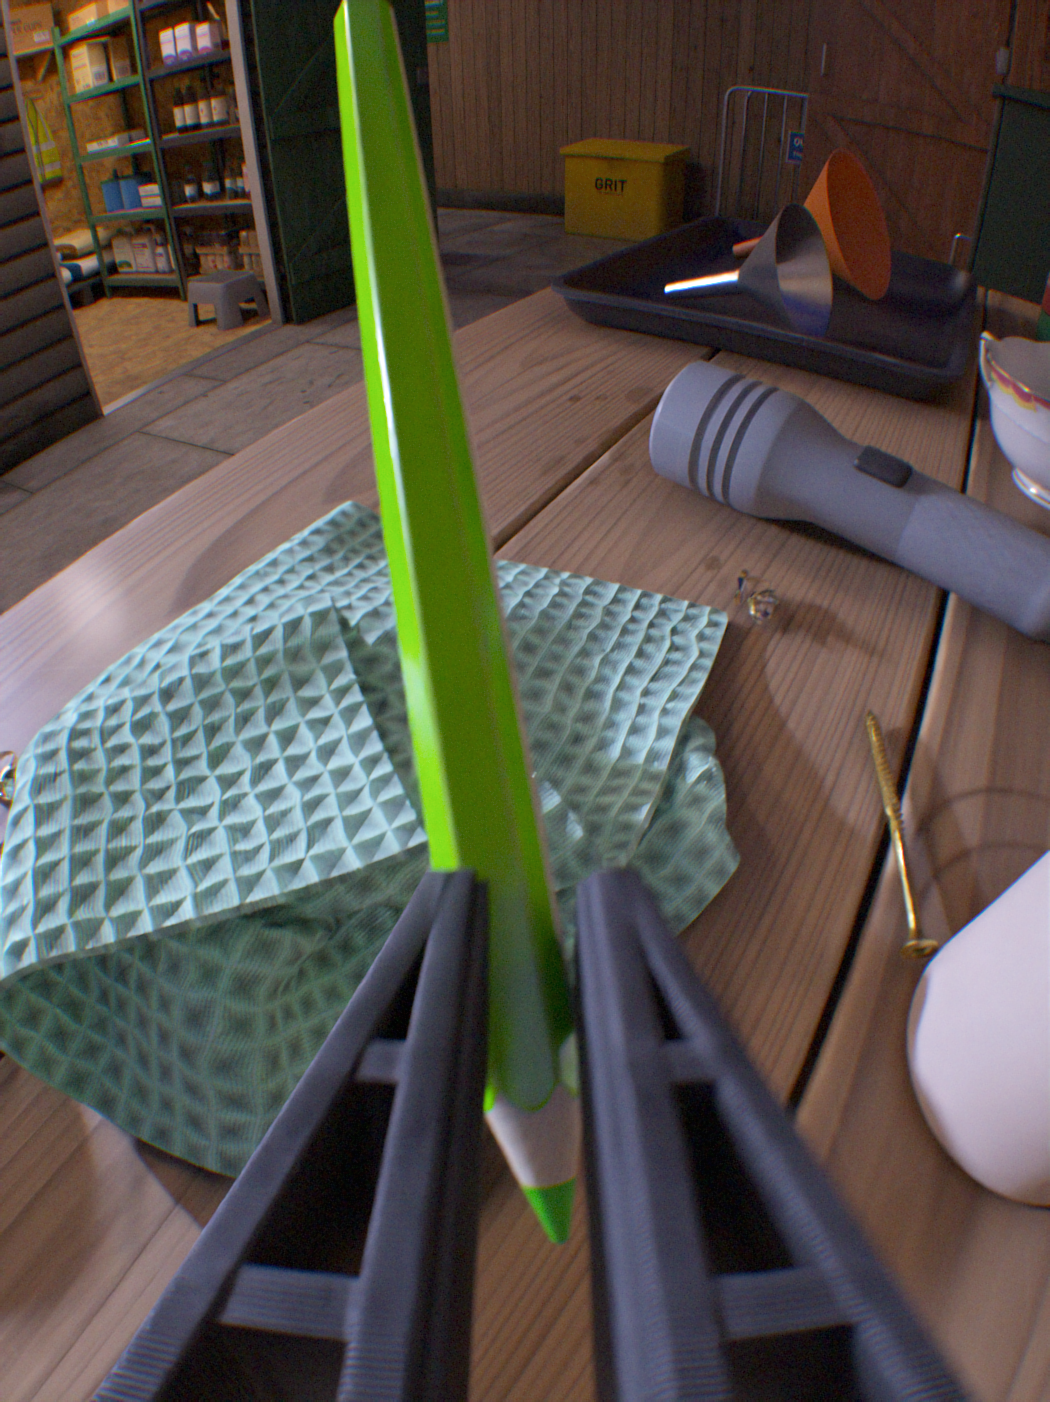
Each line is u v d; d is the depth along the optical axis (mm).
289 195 2735
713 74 3646
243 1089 114
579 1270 105
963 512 202
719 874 151
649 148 3914
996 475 283
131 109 3365
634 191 3972
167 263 3636
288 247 2873
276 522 258
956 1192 108
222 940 118
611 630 204
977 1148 104
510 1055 59
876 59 2480
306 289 3063
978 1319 91
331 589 199
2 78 1576
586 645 197
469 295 3344
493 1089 59
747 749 182
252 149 2569
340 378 2632
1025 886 107
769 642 209
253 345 2986
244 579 204
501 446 292
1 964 106
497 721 65
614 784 166
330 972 138
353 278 3238
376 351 75
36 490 2183
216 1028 114
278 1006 125
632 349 370
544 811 136
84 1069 121
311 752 146
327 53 2446
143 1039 120
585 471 278
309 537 221
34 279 2074
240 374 2741
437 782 65
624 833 147
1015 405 242
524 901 62
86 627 222
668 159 3783
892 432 307
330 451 295
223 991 115
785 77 3457
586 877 137
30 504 2119
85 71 2876
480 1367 94
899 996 135
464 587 68
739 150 3919
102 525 1986
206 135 2835
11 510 2104
